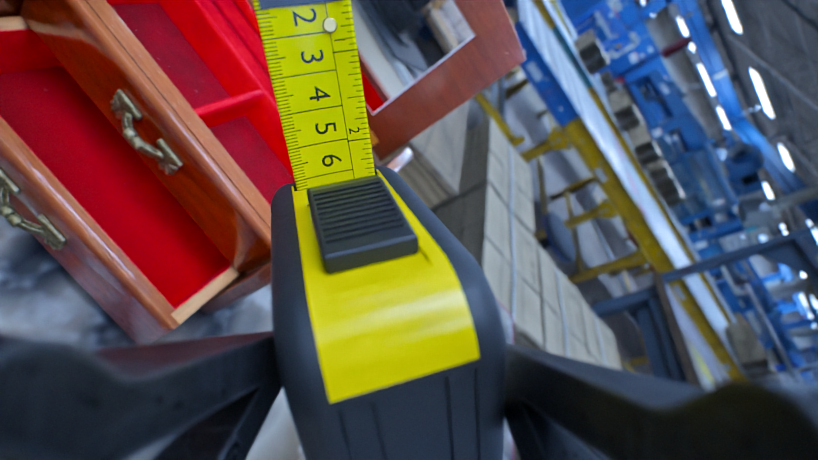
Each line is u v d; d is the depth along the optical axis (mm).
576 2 11941
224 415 78
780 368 5686
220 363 68
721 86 12813
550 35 3293
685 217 10167
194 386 61
